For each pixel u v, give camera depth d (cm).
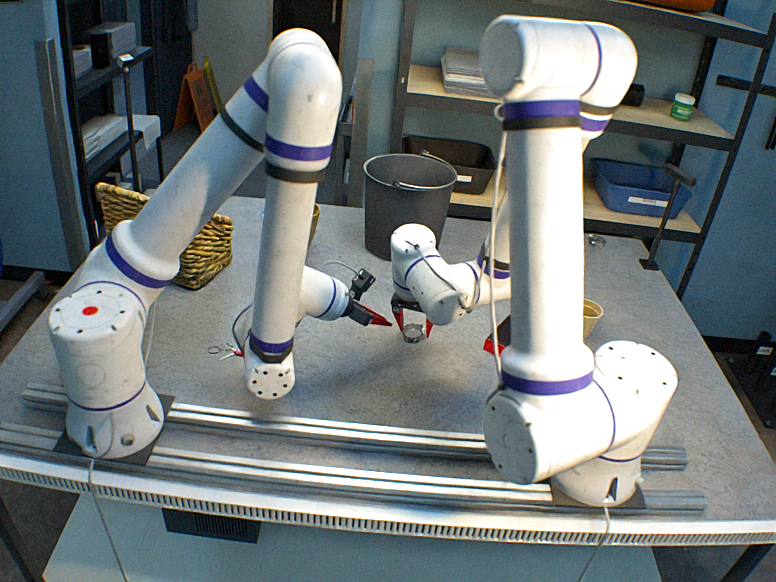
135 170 197.8
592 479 112.1
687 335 174.8
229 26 536.8
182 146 494.9
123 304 106.9
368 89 251.8
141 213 114.6
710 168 263.8
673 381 103.5
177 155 477.6
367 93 252.8
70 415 111.2
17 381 131.3
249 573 166.6
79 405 106.9
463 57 225.3
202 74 517.5
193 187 109.7
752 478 127.6
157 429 117.8
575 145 87.7
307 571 169.5
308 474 116.1
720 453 134.0
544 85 84.3
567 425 94.6
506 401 98.2
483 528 113.6
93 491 108.5
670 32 232.3
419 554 178.1
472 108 207.9
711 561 205.7
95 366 101.7
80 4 333.0
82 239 303.5
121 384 106.8
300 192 101.2
